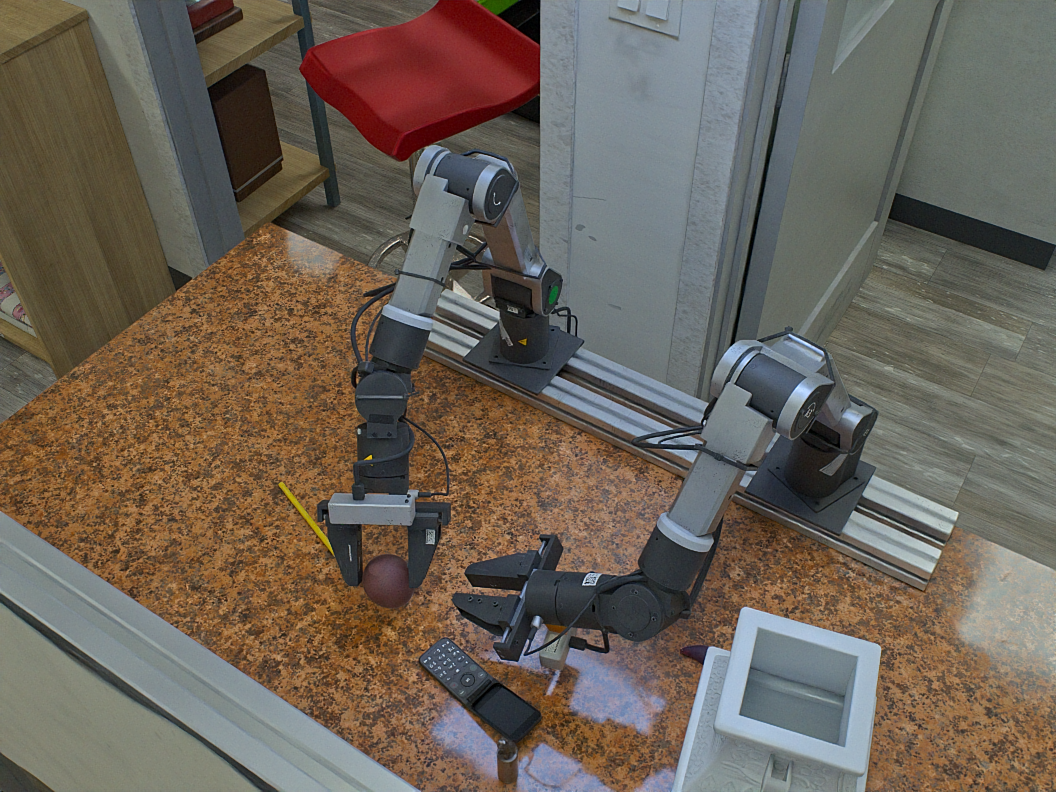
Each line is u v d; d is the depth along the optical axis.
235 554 1.337
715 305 1.805
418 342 1.151
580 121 1.713
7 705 0.912
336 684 1.212
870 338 2.734
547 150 1.776
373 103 2.050
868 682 0.899
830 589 1.297
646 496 1.398
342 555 1.198
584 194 1.810
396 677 1.218
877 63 1.928
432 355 1.568
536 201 3.147
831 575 1.311
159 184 2.557
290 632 1.259
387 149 1.992
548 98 1.704
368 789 0.548
